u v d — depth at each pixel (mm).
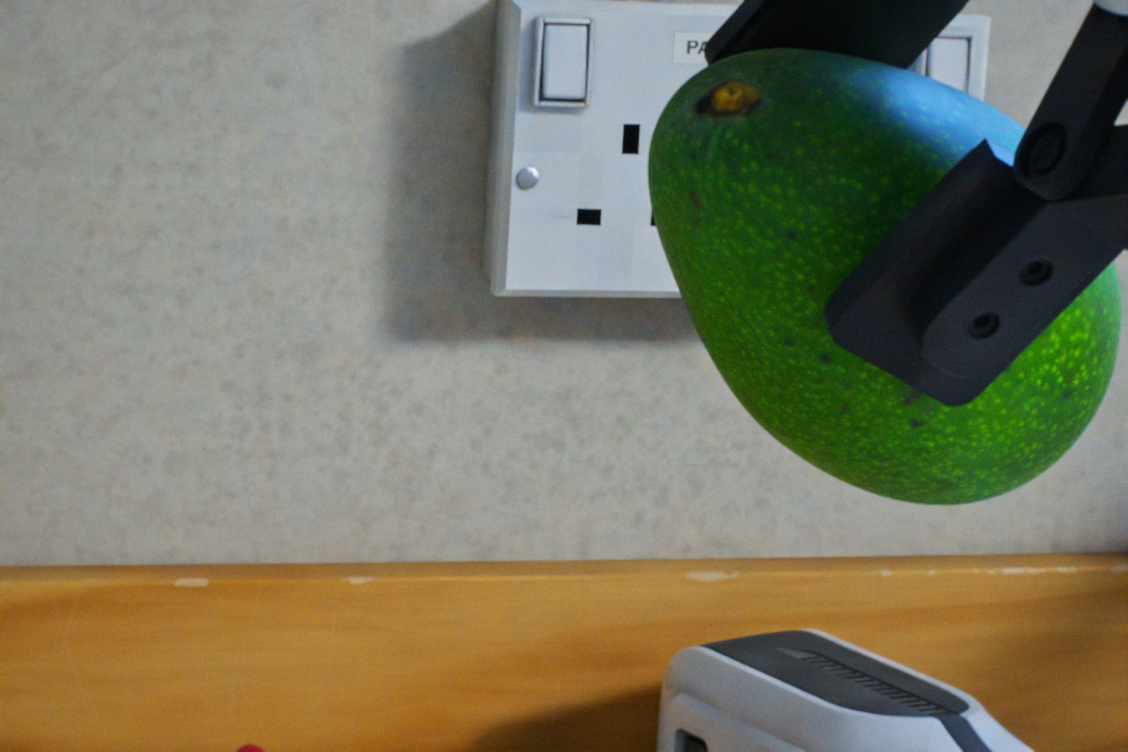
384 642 899
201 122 871
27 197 864
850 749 811
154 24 862
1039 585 949
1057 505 966
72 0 855
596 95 867
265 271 886
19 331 872
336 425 901
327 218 887
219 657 888
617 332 916
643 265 882
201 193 876
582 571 914
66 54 858
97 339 878
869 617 937
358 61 879
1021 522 964
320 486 904
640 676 922
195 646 885
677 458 930
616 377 919
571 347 914
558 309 910
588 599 912
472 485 916
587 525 927
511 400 913
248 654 890
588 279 879
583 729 921
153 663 883
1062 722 962
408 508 912
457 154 892
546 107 865
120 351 880
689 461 931
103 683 881
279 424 897
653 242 881
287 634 891
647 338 919
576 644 915
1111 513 971
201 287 882
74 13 856
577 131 868
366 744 905
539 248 873
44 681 876
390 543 913
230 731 894
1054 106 452
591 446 922
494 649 908
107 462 886
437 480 913
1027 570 947
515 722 915
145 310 879
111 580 876
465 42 885
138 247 875
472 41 886
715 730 849
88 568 886
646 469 928
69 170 865
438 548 917
